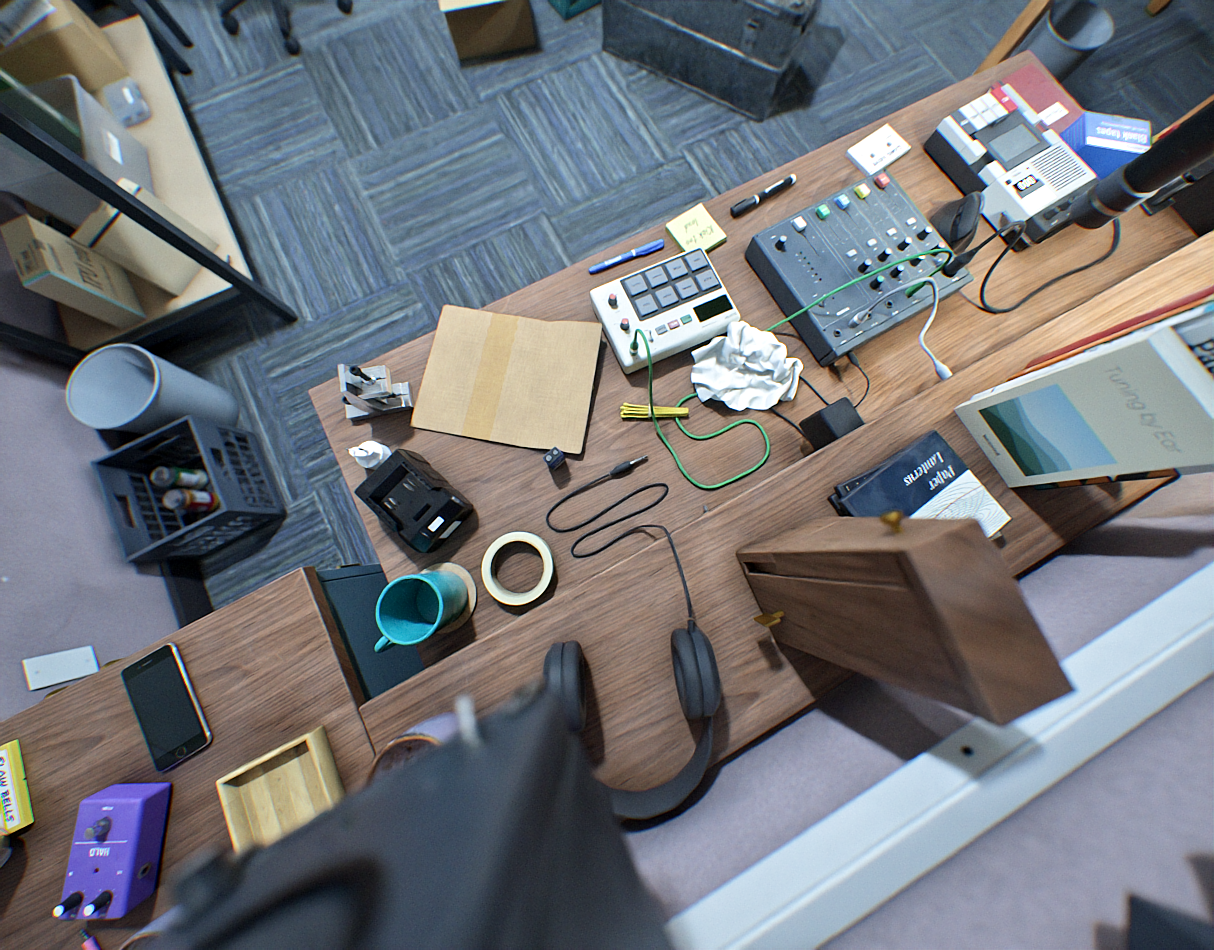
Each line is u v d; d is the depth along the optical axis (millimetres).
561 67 1666
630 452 612
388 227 1522
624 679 419
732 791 381
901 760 320
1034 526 451
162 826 460
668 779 403
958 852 242
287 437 1371
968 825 244
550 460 562
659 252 675
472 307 1464
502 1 1525
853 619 287
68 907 412
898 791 268
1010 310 655
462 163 1577
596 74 1661
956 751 273
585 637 427
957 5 1742
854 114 1632
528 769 108
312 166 1570
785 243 625
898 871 239
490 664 421
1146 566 378
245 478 1339
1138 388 322
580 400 609
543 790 108
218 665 498
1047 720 261
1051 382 374
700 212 678
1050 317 658
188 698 484
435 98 1633
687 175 1574
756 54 1431
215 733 484
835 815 275
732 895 260
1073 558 444
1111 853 207
